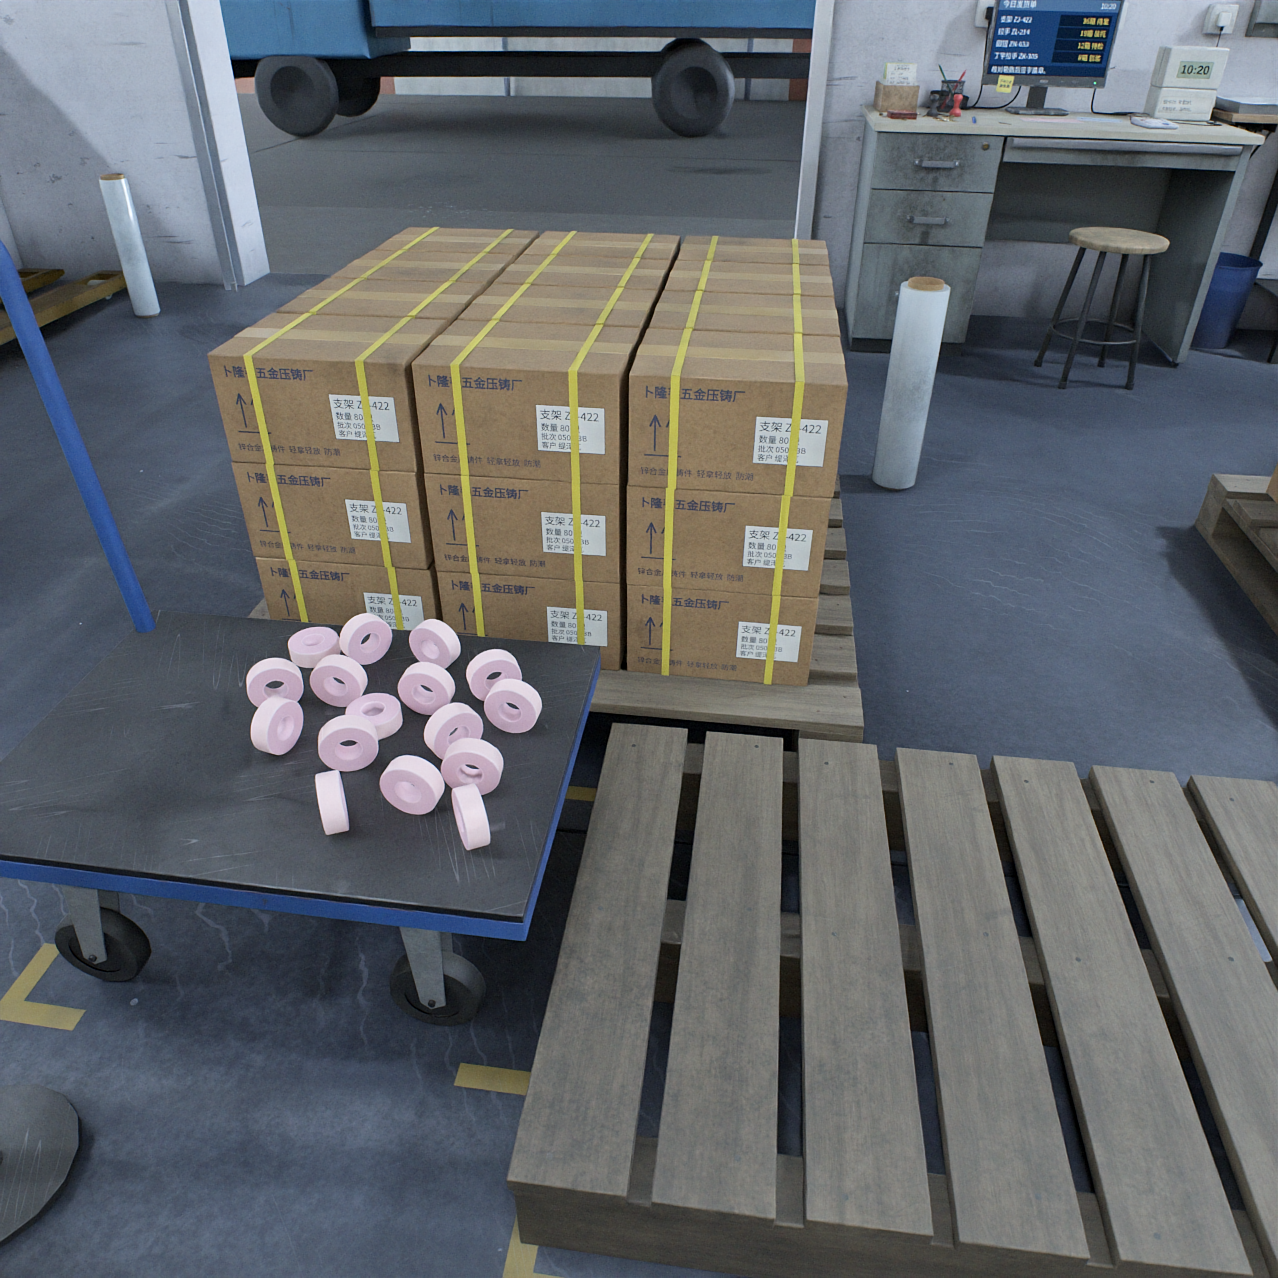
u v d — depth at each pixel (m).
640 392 1.348
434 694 1.246
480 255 1.919
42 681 1.826
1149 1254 0.867
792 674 1.579
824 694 1.574
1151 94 3.280
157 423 2.912
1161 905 1.206
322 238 5.078
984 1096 0.996
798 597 1.499
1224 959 1.138
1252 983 1.109
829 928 1.177
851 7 3.402
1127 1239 0.878
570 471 1.430
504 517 1.489
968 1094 0.998
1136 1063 1.026
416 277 1.777
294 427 1.452
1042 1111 0.982
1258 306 3.761
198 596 2.084
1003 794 1.374
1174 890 1.226
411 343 1.444
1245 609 2.060
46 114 3.974
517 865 1.052
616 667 1.621
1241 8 3.243
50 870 1.063
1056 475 2.625
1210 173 3.203
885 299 3.376
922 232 3.239
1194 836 1.305
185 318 3.843
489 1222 1.027
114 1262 0.988
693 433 1.371
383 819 1.109
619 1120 0.975
